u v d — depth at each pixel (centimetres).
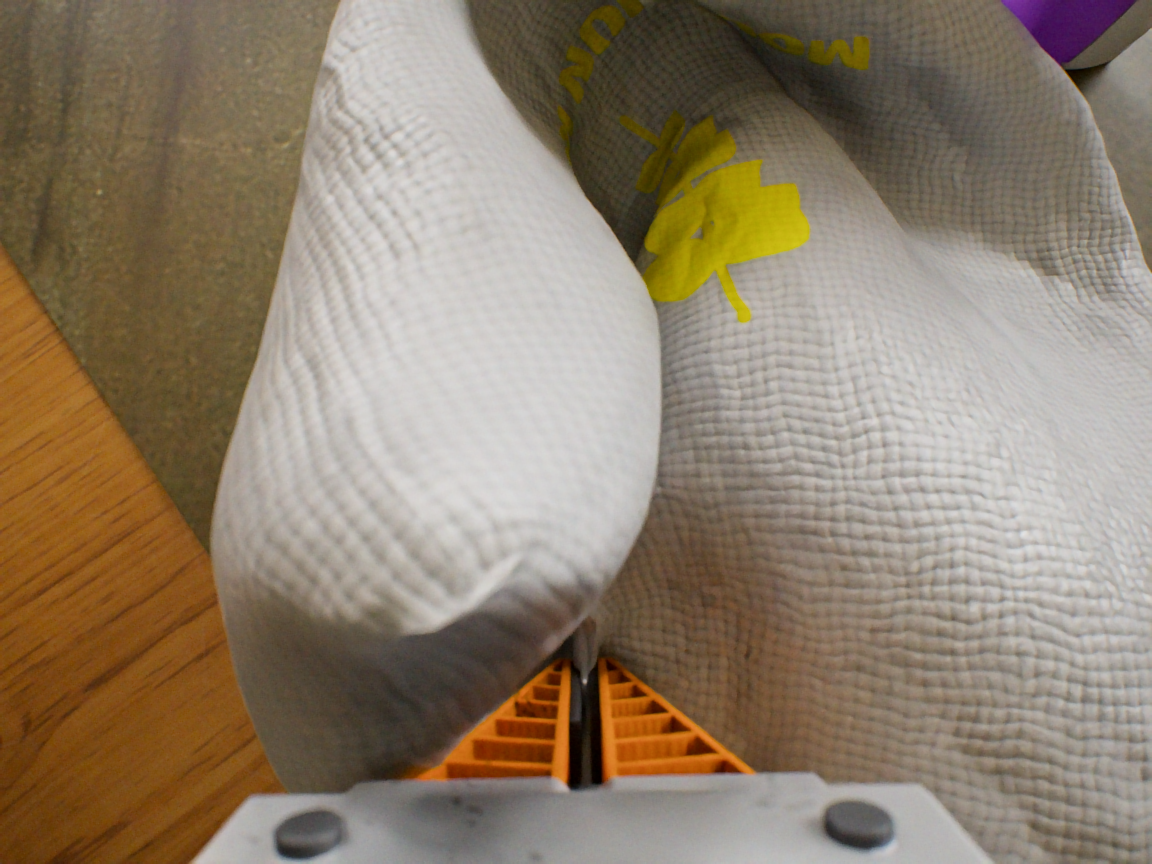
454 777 11.4
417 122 11.7
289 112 24.4
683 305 16.4
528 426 8.1
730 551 14.7
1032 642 12.9
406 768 10.1
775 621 14.5
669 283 17.0
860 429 14.0
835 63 19.0
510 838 7.3
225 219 23.6
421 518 6.8
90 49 25.1
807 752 14.4
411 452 7.5
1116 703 12.8
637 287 12.3
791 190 16.9
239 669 9.6
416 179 11.1
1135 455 16.3
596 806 7.9
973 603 13.1
